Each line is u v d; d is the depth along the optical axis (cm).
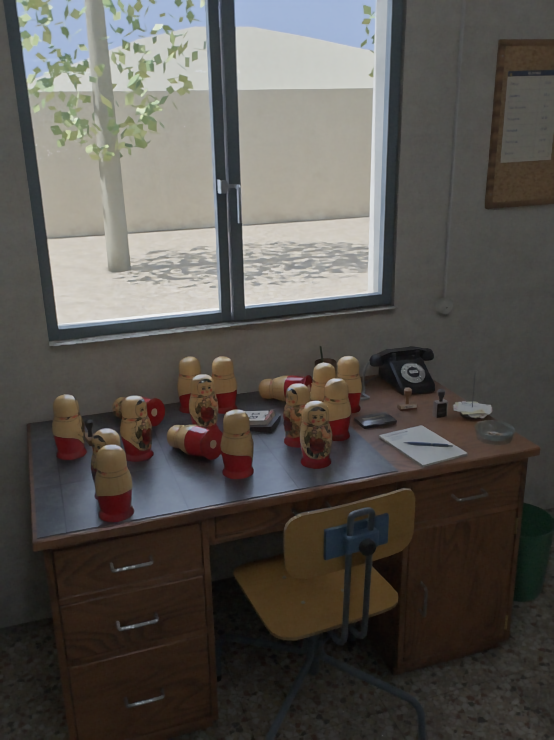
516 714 214.6
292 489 189.0
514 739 206.3
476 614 226.8
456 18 237.3
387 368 256.1
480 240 266.7
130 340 236.2
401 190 250.2
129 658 190.5
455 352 278.9
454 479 206.8
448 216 258.2
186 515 179.5
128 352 237.3
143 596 185.9
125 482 174.2
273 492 187.8
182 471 199.5
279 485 191.2
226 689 225.4
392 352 255.5
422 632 221.8
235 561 276.9
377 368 270.0
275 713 216.2
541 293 283.1
